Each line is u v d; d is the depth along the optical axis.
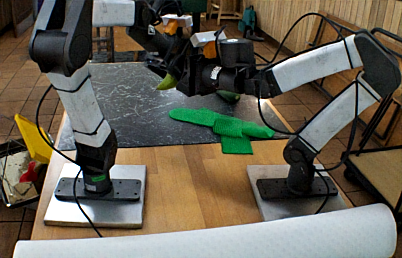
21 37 4.708
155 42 0.846
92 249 0.541
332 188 0.842
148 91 1.340
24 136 1.640
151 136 1.053
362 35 0.598
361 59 0.612
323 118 0.719
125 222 0.717
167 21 0.918
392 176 1.928
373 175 1.931
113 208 0.751
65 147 0.969
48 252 0.523
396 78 0.596
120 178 0.846
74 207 0.742
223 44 0.742
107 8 0.634
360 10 2.893
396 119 2.408
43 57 0.545
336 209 0.788
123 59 3.024
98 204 0.758
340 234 0.617
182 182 0.875
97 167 0.749
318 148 0.745
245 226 0.618
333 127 0.718
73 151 0.959
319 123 0.727
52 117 2.640
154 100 1.273
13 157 1.847
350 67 0.646
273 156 1.002
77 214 0.724
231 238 0.588
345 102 0.683
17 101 2.855
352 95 0.668
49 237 0.676
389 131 2.469
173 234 0.591
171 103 1.259
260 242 0.589
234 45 0.734
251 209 0.801
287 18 4.357
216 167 0.940
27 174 1.724
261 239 0.593
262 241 0.591
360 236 0.623
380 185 1.847
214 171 0.924
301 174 0.792
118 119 1.133
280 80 0.715
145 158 0.955
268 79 0.726
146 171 0.904
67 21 0.530
